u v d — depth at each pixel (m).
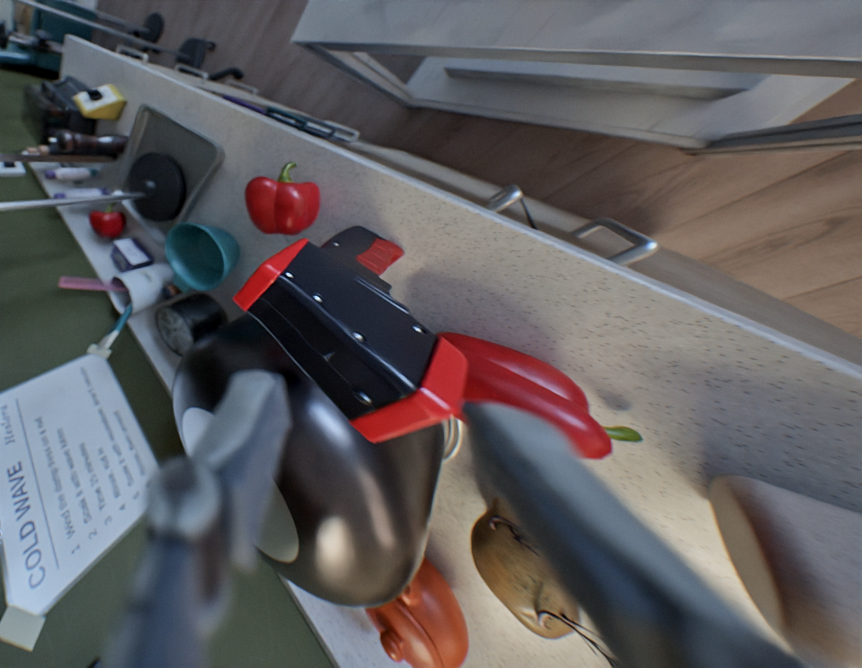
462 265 0.231
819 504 0.128
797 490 0.145
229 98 0.590
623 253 0.228
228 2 1.430
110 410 0.392
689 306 0.161
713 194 0.584
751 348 0.149
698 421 0.163
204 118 0.430
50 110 0.692
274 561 0.192
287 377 0.211
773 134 0.408
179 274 0.429
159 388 0.440
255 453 0.052
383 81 0.644
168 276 0.500
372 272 0.198
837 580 0.110
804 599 0.112
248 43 1.371
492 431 0.051
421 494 0.180
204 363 0.250
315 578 0.171
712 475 0.162
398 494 0.169
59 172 0.672
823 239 0.515
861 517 0.123
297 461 0.177
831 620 0.107
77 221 0.728
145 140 0.553
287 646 0.269
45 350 0.440
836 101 0.495
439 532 0.266
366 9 0.364
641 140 0.575
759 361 0.148
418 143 0.932
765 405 0.148
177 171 0.475
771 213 0.545
